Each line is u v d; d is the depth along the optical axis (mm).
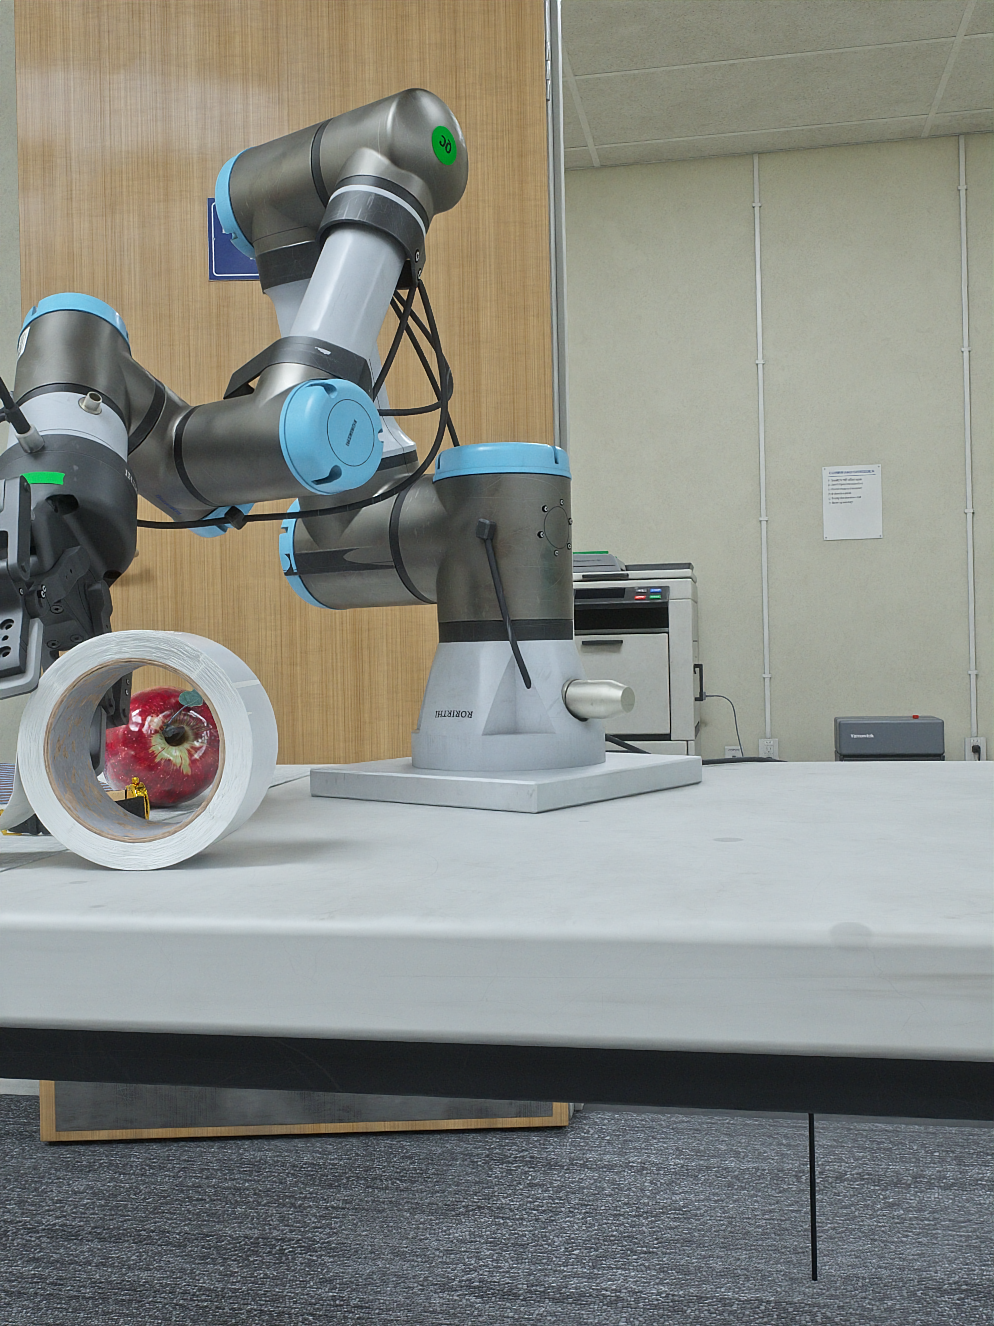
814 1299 1649
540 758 806
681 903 474
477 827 687
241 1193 2011
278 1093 2218
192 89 2212
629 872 541
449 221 2222
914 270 4906
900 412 4919
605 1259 1769
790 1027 433
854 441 4951
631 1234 1842
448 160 811
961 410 4878
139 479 788
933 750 4590
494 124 2223
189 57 2211
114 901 502
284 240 862
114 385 735
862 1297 1651
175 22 2211
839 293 4957
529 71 2224
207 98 2212
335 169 817
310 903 489
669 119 4669
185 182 2212
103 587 666
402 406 2221
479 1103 2226
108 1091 2212
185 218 2212
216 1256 1803
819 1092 471
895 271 4918
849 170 4947
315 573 918
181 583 2213
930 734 4591
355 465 730
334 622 2219
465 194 2222
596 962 445
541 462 829
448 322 2222
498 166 2223
